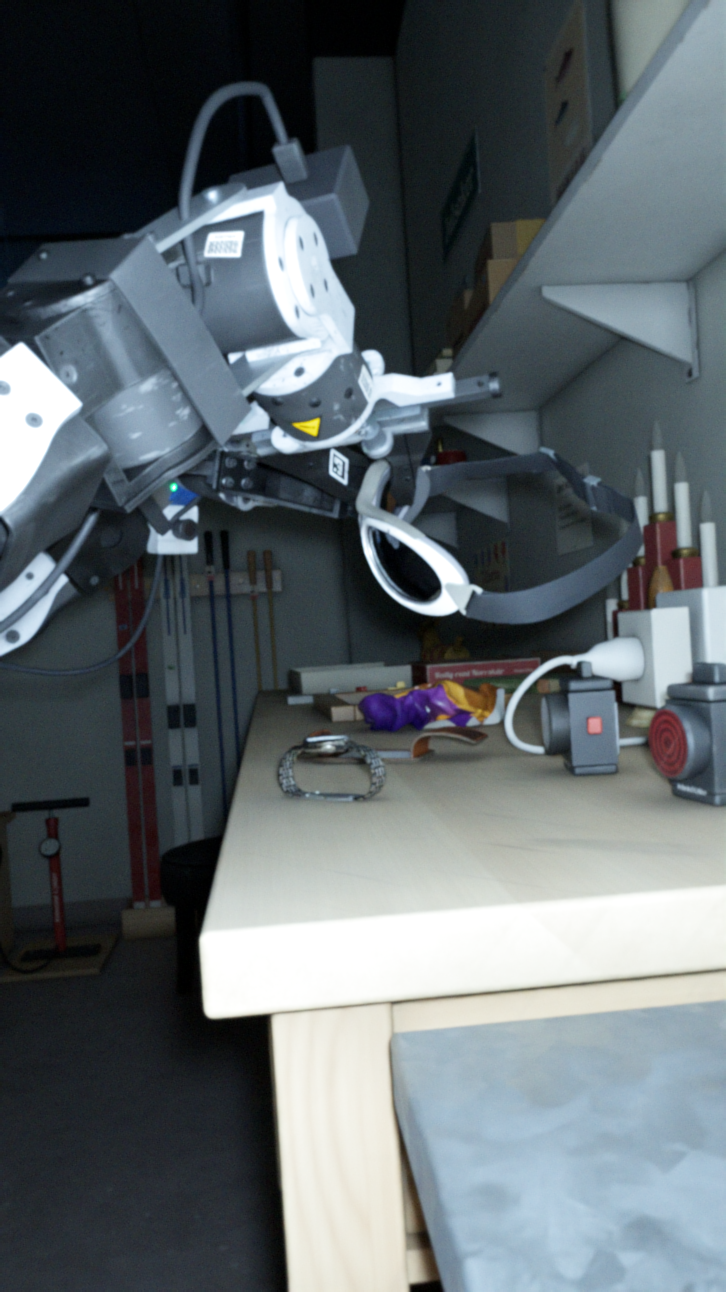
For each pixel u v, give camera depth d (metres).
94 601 3.556
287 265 0.403
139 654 3.511
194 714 3.491
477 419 2.047
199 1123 2.045
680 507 1.124
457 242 2.731
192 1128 2.026
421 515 2.987
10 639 0.679
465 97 2.523
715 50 0.777
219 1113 2.083
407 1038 0.366
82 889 3.568
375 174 3.573
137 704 3.500
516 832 0.525
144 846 3.585
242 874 0.470
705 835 0.490
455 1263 0.242
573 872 0.435
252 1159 1.890
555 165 1.835
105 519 0.689
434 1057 0.349
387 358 3.587
